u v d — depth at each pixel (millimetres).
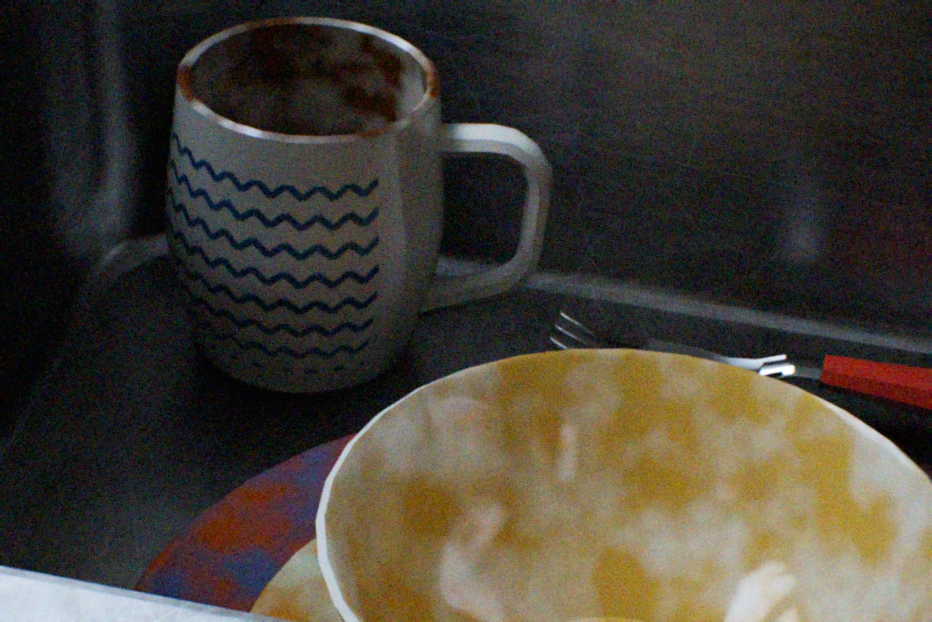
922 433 707
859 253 736
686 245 747
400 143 655
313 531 627
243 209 657
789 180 728
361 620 508
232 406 698
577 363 597
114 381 705
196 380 708
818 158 722
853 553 577
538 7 715
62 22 697
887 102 707
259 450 681
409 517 577
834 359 708
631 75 721
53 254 713
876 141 715
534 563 597
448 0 720
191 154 663
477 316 745
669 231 746
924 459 696
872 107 709
